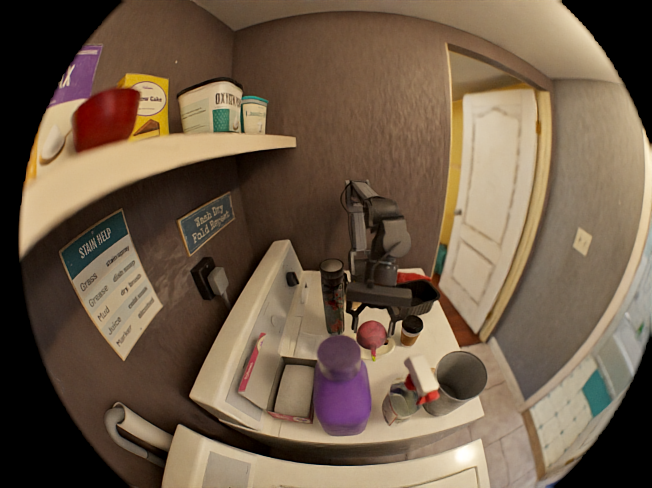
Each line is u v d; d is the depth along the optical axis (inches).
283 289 27.94
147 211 13.28
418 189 32.63
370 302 14.48
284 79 24.74
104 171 2.95
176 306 16.89
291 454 28.65
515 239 41.76
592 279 16.64
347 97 26.31
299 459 27.58
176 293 17.22
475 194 56.74
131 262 11.03
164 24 5.57
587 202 18.13
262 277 25.25
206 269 21.39
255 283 24.19
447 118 26.67
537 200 33.17
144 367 9.85
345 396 10.85
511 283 44.20
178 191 17.82
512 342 41.46
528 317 36.94
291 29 20.13
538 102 23.92
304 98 26.38
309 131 28.86
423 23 18.47
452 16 14.62
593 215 16.67
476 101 44.59
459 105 65.56
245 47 21.12
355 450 16.21
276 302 24.94
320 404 10.77
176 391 12.87
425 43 20.65
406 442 13.97
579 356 14.73
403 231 14.76
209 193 24.17
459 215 66.81
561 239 27.36
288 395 16.03
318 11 18.23
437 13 15.16
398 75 24.14
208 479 4.19
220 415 11.18
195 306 20.34
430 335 23.48
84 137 2.12
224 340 15.92
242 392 11.97
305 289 33.05
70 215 4.09
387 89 25.42
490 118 41.74
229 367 13.35
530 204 36.29
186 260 19.53
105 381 4.43
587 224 18.72
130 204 10.95
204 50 14.72
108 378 4.95
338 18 19.22
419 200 33.49
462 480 5.87
